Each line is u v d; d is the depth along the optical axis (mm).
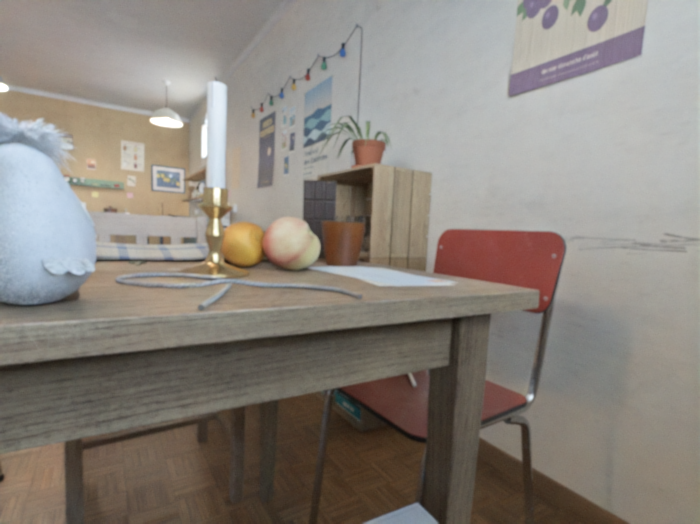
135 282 377
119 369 306
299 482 1269
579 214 1161
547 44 1237
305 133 2722
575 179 1170
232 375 356
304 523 1092
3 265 243
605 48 1093
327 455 1430
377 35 2002
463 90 1529
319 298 363
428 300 401
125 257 590
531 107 1287
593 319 1130
